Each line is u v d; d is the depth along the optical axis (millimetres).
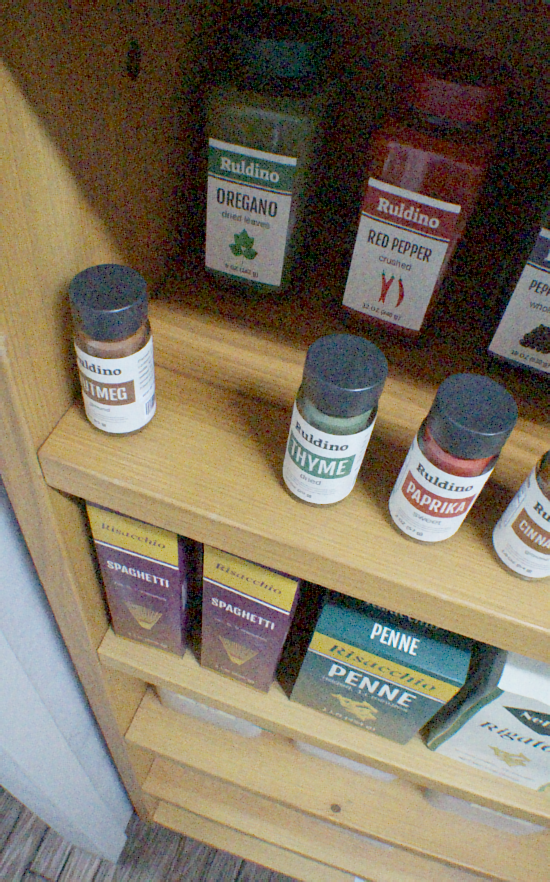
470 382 353
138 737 968
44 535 521
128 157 418
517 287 453
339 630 537
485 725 571
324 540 411
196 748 966
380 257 470
